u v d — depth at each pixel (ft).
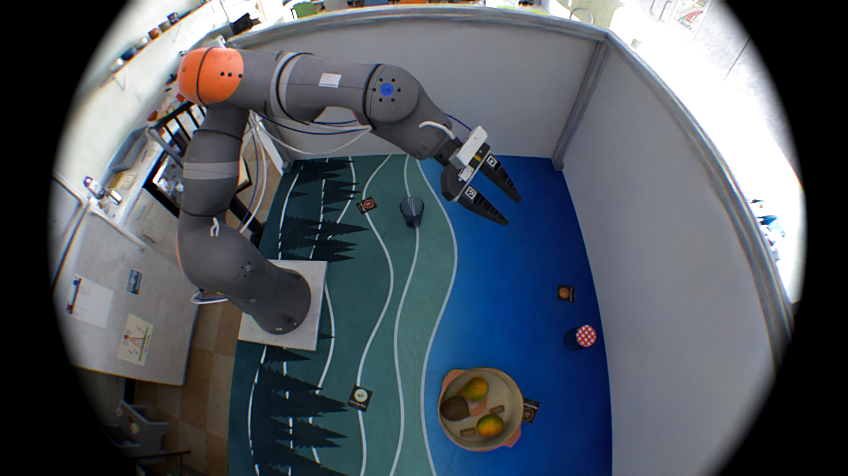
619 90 2.228
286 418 2.299
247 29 7.413
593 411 2.265
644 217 2.084
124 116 4.239
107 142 3.848
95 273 2.514
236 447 2.064
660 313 1.804
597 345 2.619
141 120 4.853
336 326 2.812
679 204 1.627
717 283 1.221
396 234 3.350
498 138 3.689
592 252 3.042
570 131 3.312
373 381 2.535
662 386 1.600
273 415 2.302
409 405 2.418
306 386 2.485
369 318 2.859
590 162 3.017
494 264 3.139
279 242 3.320
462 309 2.895
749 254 0.894
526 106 3.176
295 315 2.661
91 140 3.325
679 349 1.507
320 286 2.977
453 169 1.604
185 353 4.586
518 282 3.025
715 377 1.080
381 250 3.249
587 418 2.236
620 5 4.018
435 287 3.021
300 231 3.394
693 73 2.749
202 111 4.061
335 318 2.855
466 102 3.186
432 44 2.516
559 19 2.037
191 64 1.087
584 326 2.430
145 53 4.299
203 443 3.947
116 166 3.853
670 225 1.741
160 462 3.411
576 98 2.952
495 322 2.815
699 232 1.418
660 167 1.820
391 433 2.276
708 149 1.178
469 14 2.123
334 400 2.427
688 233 1.535
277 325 2.565
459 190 1.593
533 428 2.248
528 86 2.912
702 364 1.233
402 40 2.473
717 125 2.532
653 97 1.755
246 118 1.713
